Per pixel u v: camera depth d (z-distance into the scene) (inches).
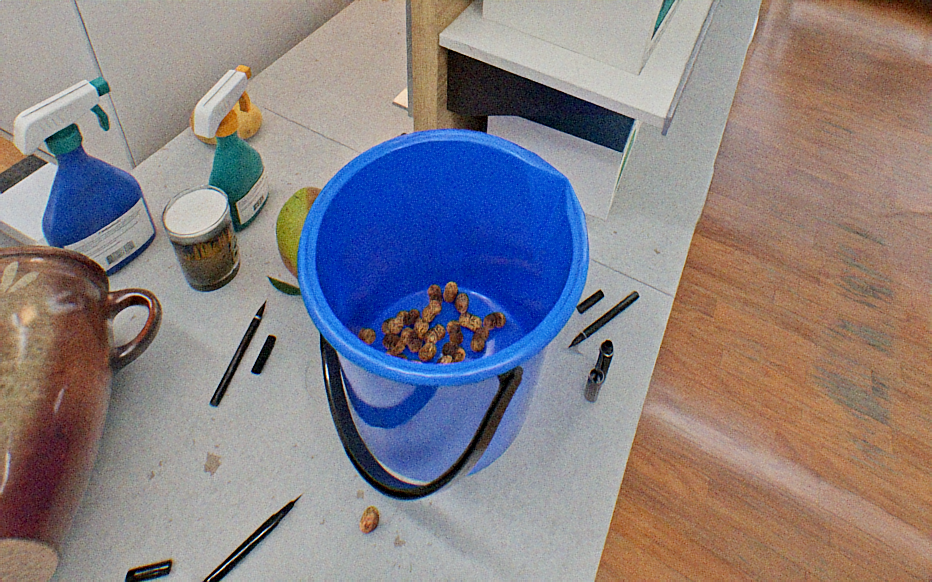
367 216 27.74
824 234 80.54
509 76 32.94
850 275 75.95
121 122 39.46
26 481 20.45
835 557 53.86
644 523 54.36
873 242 80.17
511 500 25.93
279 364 29.46
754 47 112.66
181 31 41.63
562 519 25.57
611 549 52.76
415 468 25.43
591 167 35.86
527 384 24.29
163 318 30.77
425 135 27.90
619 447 27.82
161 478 25.68
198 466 26.06
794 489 57.42
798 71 107.98
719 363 65.97
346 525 24.87
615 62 31.18
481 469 26.64
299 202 30.98
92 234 30.39
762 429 61.17
